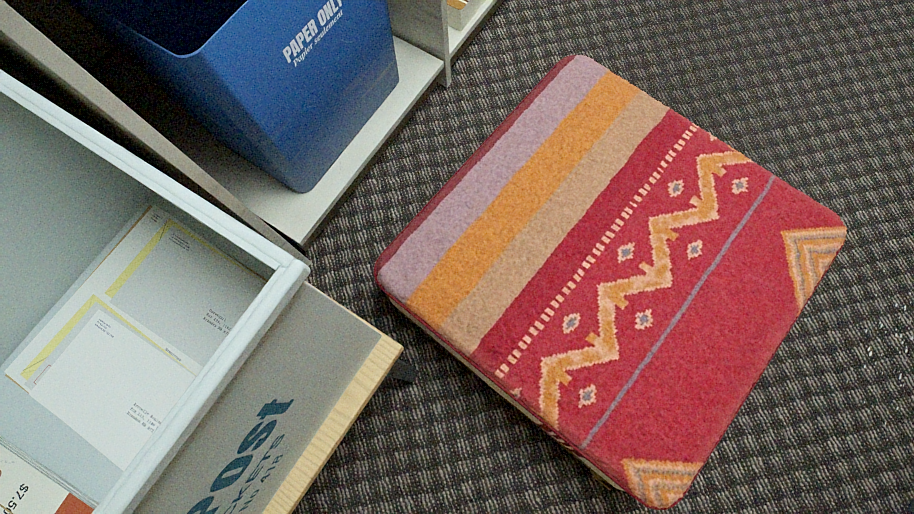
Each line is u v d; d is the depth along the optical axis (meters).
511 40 1.161
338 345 0.386
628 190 0.803
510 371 0.727
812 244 0.774
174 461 0.242
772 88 1.110
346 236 1.018
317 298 0.295
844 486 0.859
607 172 0.812
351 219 1.029
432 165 1.064
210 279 0.515
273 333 0.266
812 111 1.090
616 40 1.156
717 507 0.853
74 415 0.476
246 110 0.654
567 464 0.878
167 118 0.996
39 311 0.504
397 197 1.042
